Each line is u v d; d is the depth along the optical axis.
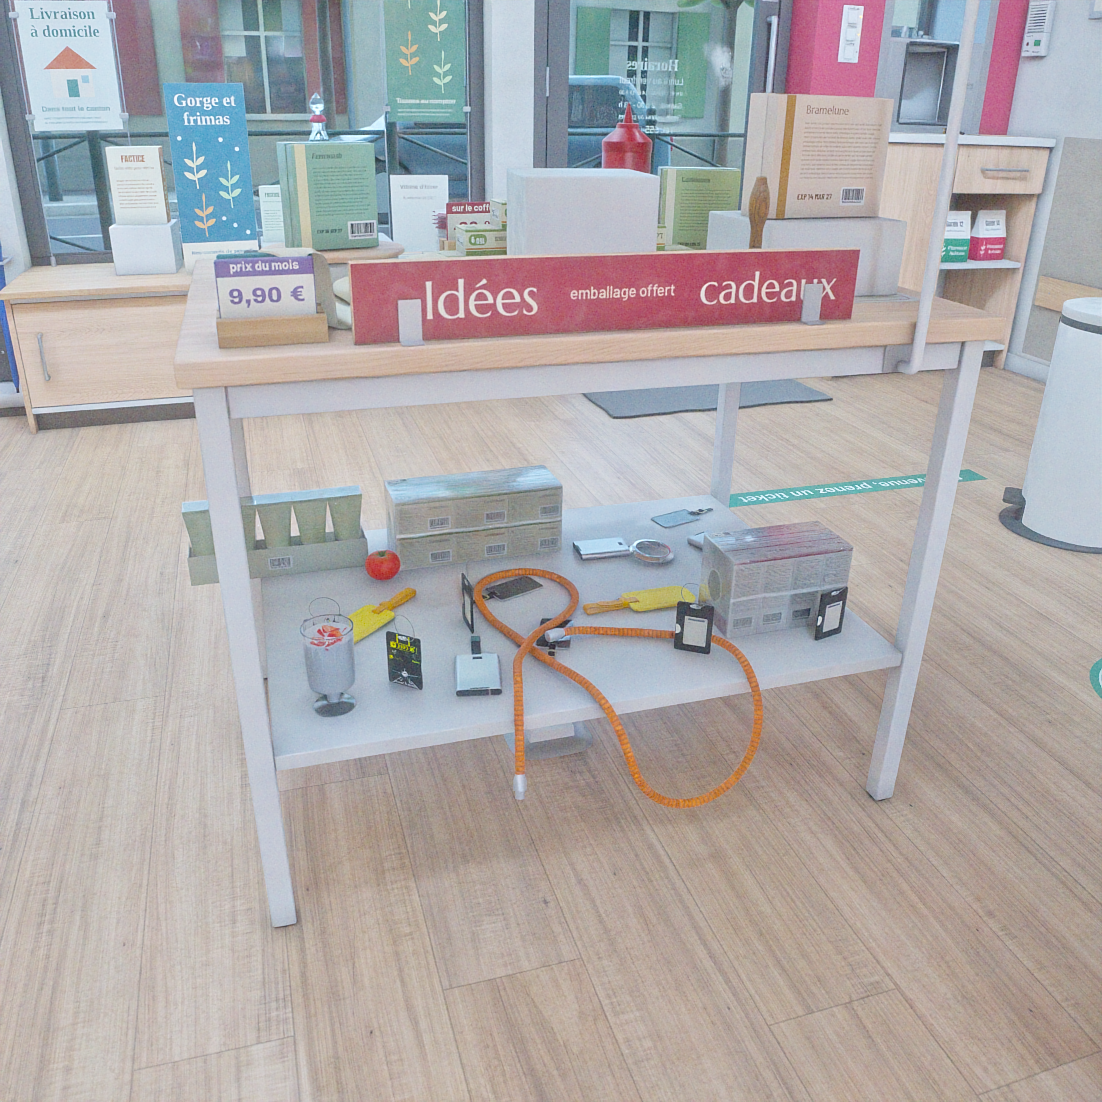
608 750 1.652
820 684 1.848
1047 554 2.405
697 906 1.329
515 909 1.320
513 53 3.486
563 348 1.049
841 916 1.313
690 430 3.278
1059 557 2.390
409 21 3.427
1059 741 1.685
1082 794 1.552
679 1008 1.175
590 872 1.387
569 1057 1.111
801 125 1.214
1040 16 3.702
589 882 1.369
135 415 3.271
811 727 1.719
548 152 3.673
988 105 3.908
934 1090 1.071
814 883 1.370
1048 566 2.341
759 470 2.929
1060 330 2.359
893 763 1.506
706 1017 1.163
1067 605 2.155
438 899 1.335
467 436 3.185
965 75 1.035
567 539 1.775
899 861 1.411
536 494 1.669
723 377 1.144
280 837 1.219
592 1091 1.071
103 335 3.102
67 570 2.246
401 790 1.547
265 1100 1.052
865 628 1.487
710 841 1.449
